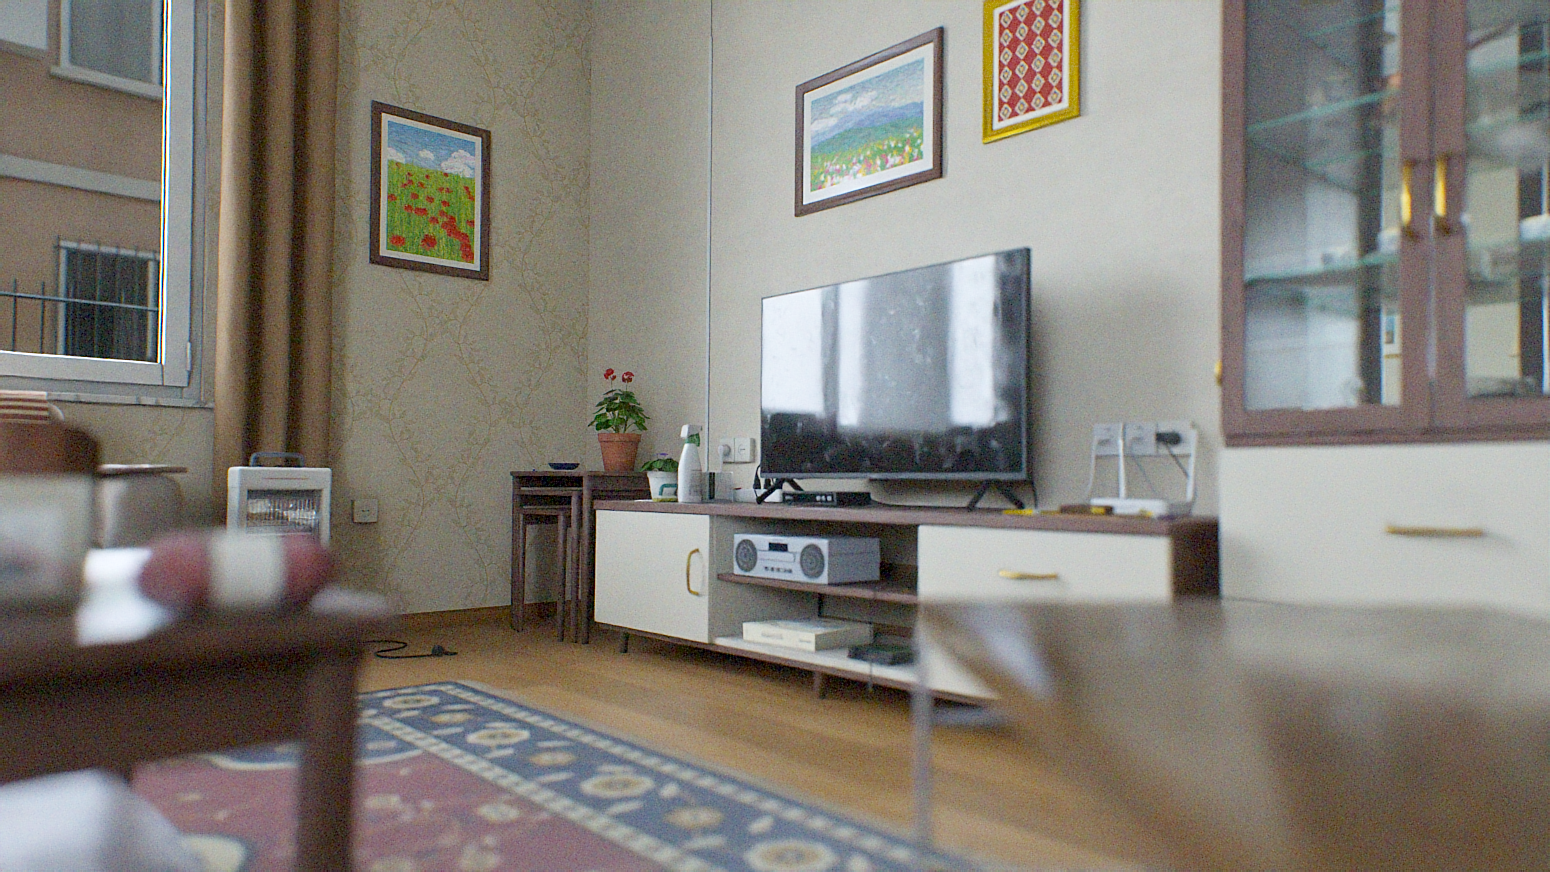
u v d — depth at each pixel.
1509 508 1.639
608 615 3.340
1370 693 0.617
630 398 3.822
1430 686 0.643
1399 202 1.765
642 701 2.646
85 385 3.251
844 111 3.303
